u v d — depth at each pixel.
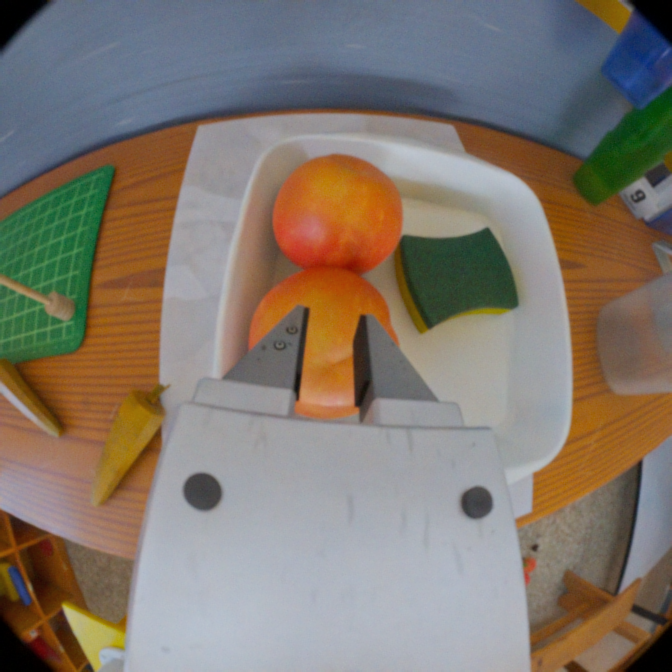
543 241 0.197
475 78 0.235
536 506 0.198
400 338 0.215
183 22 0.143
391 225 0.162
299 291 0.138
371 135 0.197
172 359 0.203
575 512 1.036
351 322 0.131
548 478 0.205
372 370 0.086
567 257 0.257
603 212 0.288
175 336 0.207
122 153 0.245
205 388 0.068
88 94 0.176
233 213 0.232
